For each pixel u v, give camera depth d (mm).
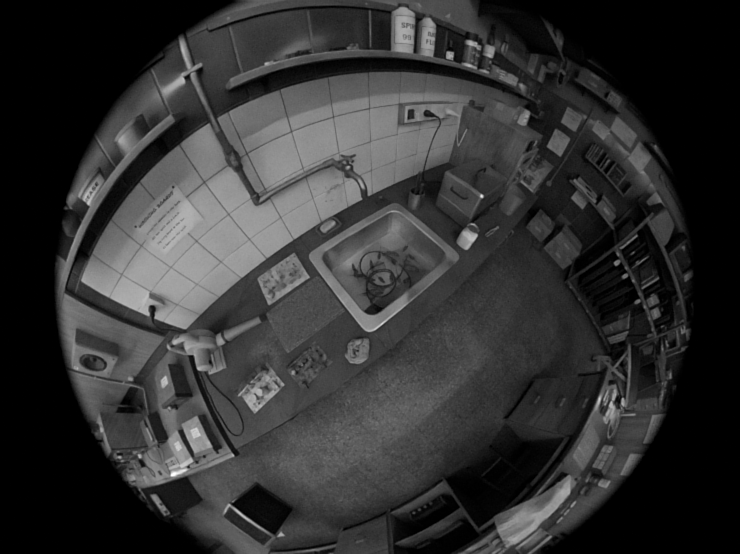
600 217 1069
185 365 554
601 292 1273
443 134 805
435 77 449
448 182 689
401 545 374
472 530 376
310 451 1063
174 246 381
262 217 592
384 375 1336
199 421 417
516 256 1754
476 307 1535
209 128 239
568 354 1266
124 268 237
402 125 628
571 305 1488
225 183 397
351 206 868
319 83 320
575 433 399
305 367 577
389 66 352
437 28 208
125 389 314
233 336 575
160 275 383
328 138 512
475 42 222
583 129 649
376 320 644
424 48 255
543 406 817
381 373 1342
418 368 1350
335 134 513
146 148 101
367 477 971
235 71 157
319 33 164
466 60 322
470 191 630
